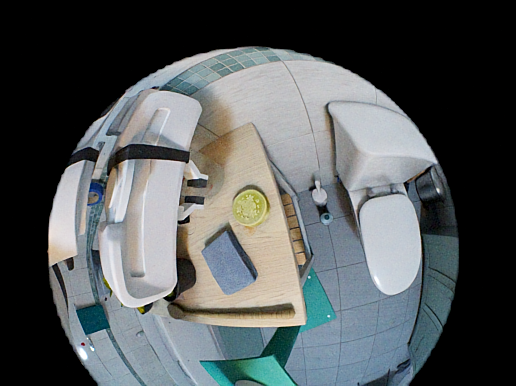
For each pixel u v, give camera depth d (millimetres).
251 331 1309
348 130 204
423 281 612
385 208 464
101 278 453
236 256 321
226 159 338
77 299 593
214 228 367
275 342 626
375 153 191
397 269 457
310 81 137
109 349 754
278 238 308
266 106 247
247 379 387
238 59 68
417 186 547
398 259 453
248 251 337
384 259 489
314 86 154
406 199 399
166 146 89
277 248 310
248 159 315
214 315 376
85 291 745
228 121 287
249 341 1332
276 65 93
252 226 326
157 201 103
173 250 133
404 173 281
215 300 389
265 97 212
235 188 335
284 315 295
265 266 324
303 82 146
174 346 1013
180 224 414
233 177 334
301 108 253
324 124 319
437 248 364
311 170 695
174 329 1098
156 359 1282
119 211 68
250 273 313
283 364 509
